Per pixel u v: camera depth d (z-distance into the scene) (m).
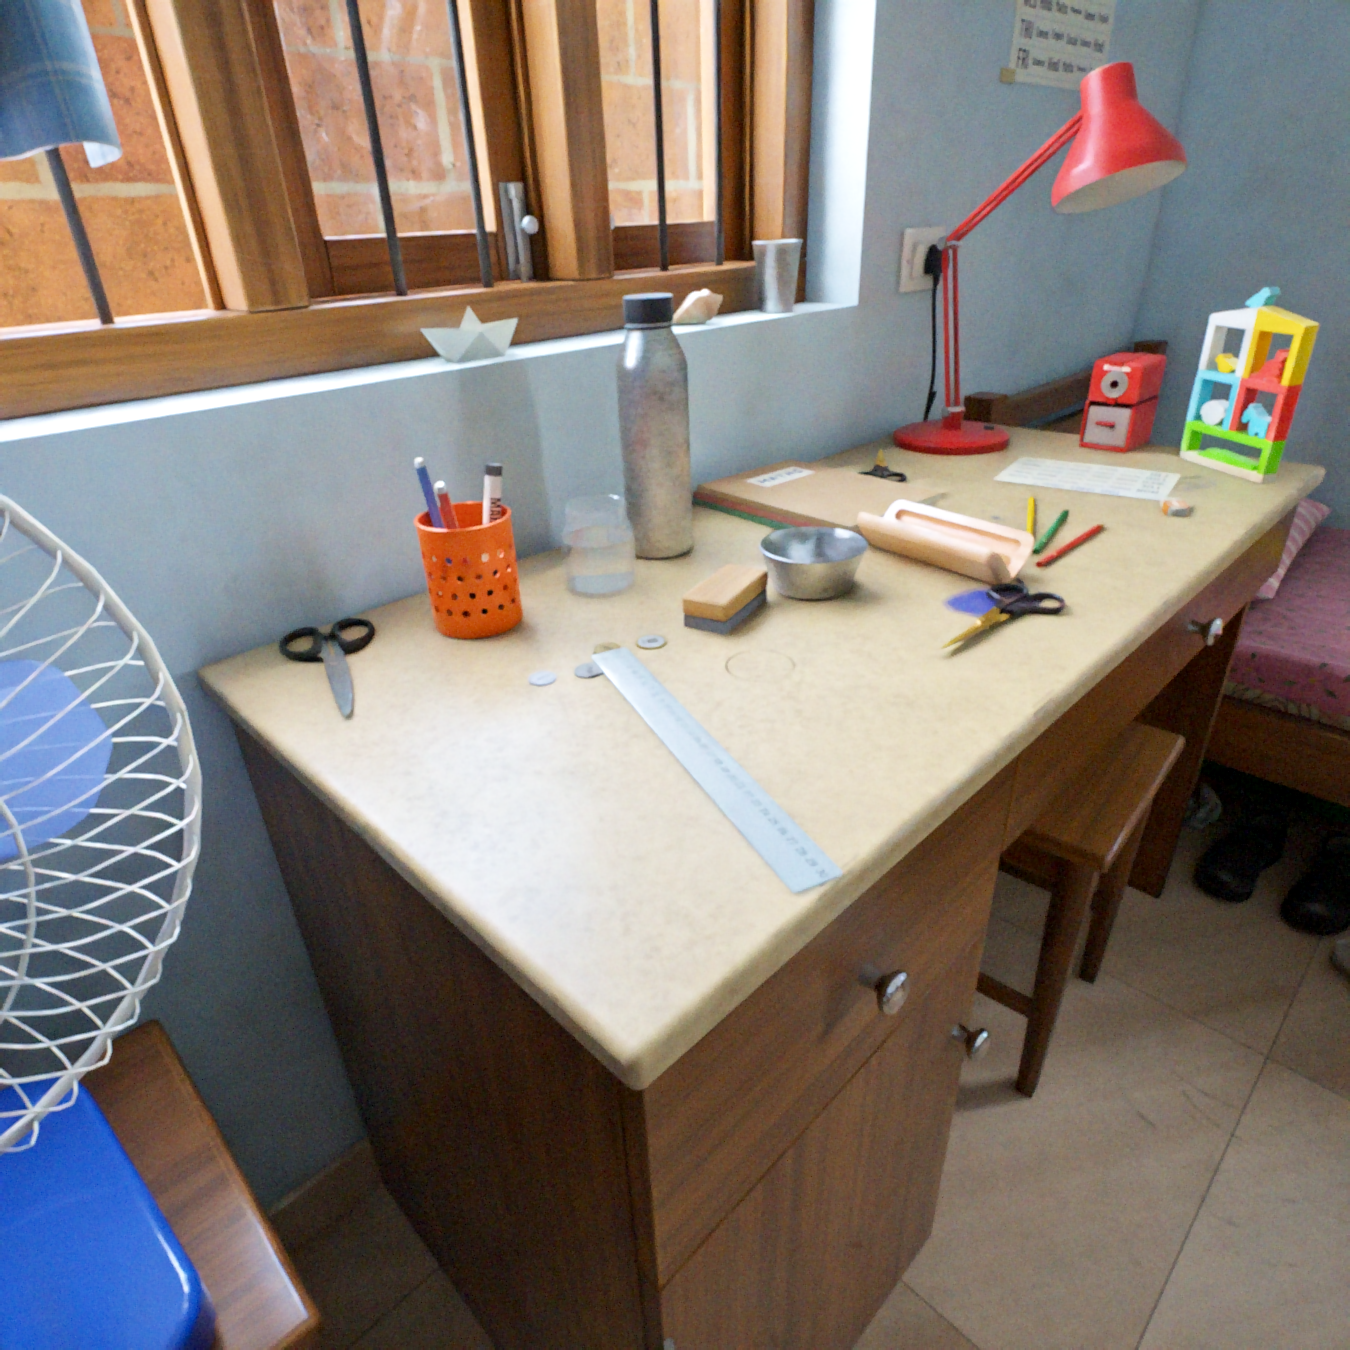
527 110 0.940
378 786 0.550
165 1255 0.495
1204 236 1.838
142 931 0.771
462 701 0.645
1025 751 0.646
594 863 0.475
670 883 0.459
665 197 1.063
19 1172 0.543
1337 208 1.671
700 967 0.406
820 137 1.176
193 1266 0.495
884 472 1.142
